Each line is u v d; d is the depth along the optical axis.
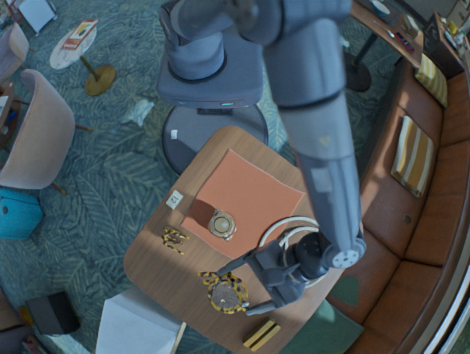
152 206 1.502
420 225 0.968
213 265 0.733
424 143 1.064
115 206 1.501
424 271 0.759
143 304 0.765
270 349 0.678
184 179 0.778
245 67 0.601
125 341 0.615
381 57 1.728
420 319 0.603
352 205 0.269
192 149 1.299
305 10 0.132
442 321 0.496
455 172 0.842
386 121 1.214
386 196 1.058
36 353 1.035
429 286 0.671
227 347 0.681
